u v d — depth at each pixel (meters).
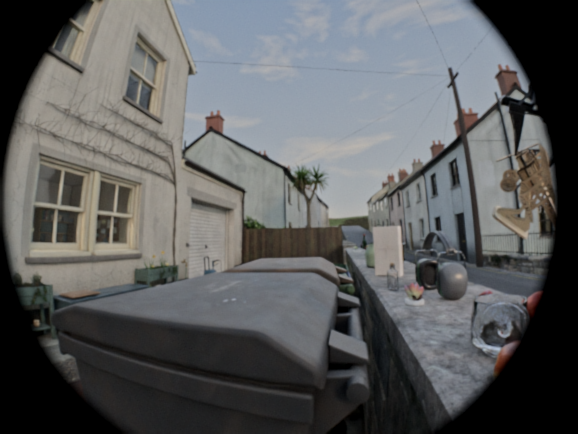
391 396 0.624
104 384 0.341
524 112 0.320
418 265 0.858
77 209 3.080
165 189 4.823
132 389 0.324
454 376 0.287
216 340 0.285
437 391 0.270
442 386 0.273
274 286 0.531
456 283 0.652
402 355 0.468
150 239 4.343
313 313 0.401
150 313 0.333
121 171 3.760
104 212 3.520
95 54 3.202
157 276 4.023
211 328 0.292
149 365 0.311
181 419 0.297
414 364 0.380
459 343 0.387
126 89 3.851
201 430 0.288
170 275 4.357
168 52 4.948
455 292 0.650
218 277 0.696
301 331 0.316
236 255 8.069
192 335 0.295
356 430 1.239
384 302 0.726
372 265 1.515
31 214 2.411
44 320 2.315
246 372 0.270
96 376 0.348
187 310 0.353
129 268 3.816
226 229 8.035
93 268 3.169
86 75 3.087
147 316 0.325
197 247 6.382
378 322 0.877
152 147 4.493
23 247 2.240
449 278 0.662
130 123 3.960
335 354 0.310
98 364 0.336
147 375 0.308
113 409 0.334
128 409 0.324
